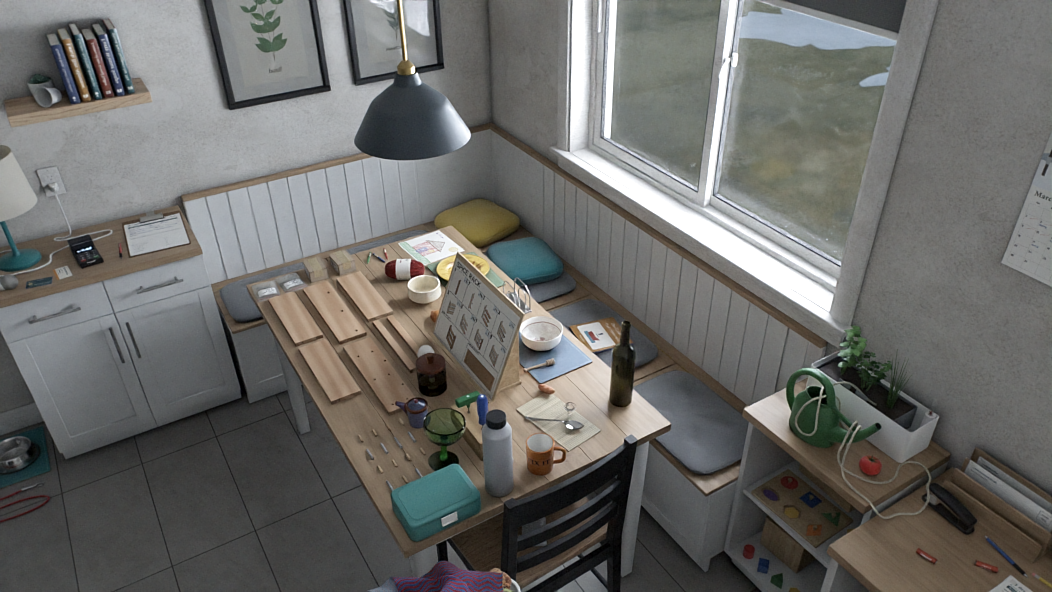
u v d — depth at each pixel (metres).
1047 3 1.705
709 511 2.680
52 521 3.101
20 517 3.118
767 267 2.733
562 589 2.838
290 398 3.407
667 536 3.029
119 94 2.937
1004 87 1.836
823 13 2.207
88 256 3.029
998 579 1.976
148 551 2.982
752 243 2.861
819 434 2.270
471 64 3.867
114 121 3.144
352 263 3.171
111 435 3.431
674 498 2.844
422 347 2.602
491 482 2.184
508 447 2.123
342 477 3.284
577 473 2.314
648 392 2.974
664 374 3.075
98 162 3.185
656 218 3.062
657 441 2.802
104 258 3.069
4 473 3.295
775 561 2.792
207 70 3.237
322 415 2.506
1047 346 1.939
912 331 2.264
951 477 2.255
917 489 2.219
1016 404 2.057
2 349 3.336
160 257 3.073
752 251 2.822
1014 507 2.078
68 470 3.323
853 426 2.182
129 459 3.374
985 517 2.093
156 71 3.138
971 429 2.197
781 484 2.655
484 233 3.889
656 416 2.483
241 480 3.273
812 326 2.575
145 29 3.047
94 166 3.184
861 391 2.343
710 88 2.817
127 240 3.174
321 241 3.867
